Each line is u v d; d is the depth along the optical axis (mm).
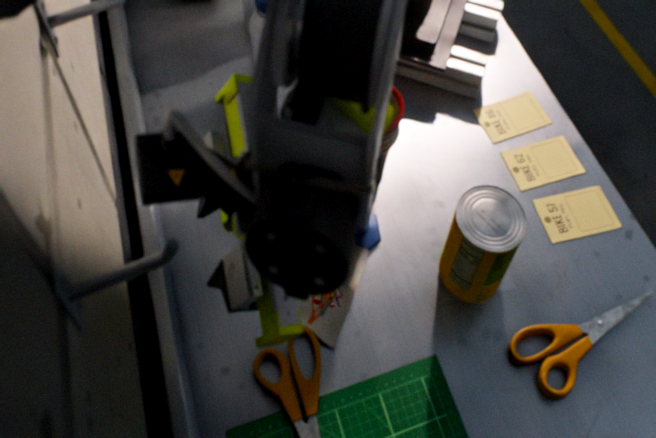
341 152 309
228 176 330
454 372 621
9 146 290
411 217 721
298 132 307
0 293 234
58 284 309
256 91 291
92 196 467
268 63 302
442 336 641
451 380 616
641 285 686
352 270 677
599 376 626
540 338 645
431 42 794
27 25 383
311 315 646
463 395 609
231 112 451
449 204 733
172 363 539
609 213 735
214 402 593
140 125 706
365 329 642
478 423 594
